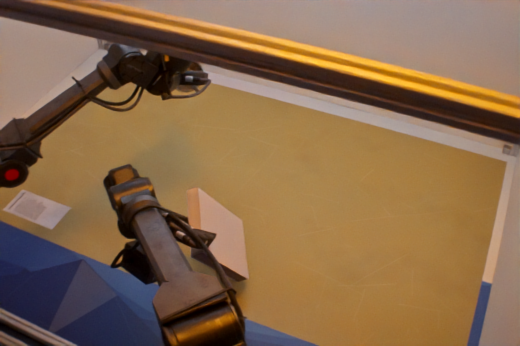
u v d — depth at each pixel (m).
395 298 1.242
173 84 1.086
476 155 1.568
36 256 1.315
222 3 1.663
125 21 0.399
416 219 1.403
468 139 1.617
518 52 1.402
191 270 0.731
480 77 1.487
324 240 1.356
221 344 0.666
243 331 0.681
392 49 1.541
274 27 1.645
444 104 0.340
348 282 1.272
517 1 1.325
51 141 1.602
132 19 0.399
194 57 0.394
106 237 1.358
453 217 1.408
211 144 1.594
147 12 0.406
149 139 1.608
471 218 1.405
